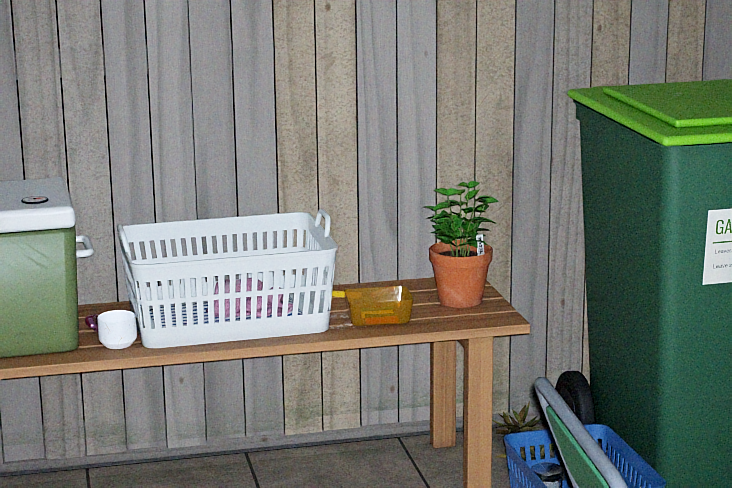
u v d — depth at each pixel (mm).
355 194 3813
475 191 3659
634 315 3540
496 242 3931
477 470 3640
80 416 3815
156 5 3579
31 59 3551
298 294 3445
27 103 3576
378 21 3704
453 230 3619
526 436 3619
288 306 3557
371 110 3762
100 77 3596
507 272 3961
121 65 3599
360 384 3963
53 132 3608
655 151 3303
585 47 3839
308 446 3969
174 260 3673
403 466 3844
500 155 3868
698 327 3401
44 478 3796
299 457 3902
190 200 3725
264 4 3634
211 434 3905
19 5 3512
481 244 3650
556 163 3907
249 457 3906
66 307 3355
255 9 3633
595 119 3623
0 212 3263
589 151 3688
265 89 3691
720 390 3468
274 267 3406
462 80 3792
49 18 3534
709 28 3898
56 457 3831
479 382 3577
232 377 3875
